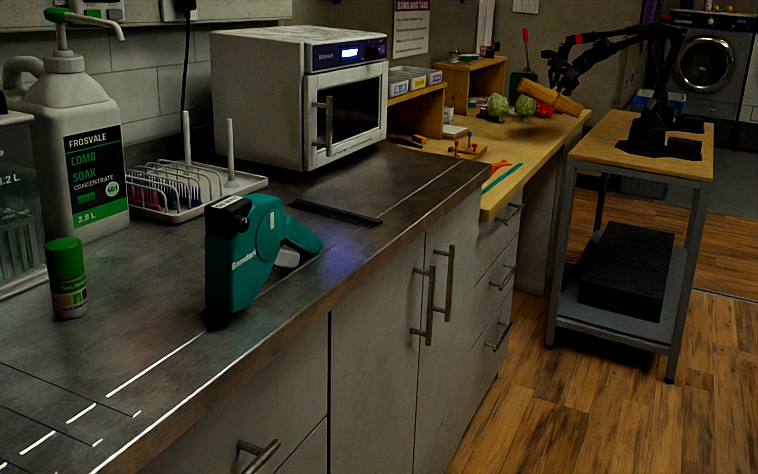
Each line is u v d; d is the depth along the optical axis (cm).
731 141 577.2
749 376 218.9
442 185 123.3
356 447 100.4
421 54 235.3
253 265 72.2
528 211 257.4
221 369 62.2
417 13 224.8
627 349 229.8
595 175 409.7
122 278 78.4
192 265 83.1
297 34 125.4
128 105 114.2
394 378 111.2
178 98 125.2
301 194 112.5
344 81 126.3
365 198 112.9
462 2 264.3
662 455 178.0
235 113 122.1
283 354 75.5
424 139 198.5
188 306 73.1
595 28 386.8
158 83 119.9
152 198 101.0
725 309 265.3
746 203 408.4
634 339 212.3
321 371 85.2
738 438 187.3
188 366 62.3
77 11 95.1
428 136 206.6
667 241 270.1
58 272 66.7
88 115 83.8
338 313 87.1
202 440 63.7
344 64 125.1
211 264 68.8
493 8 406.5
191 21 119.7
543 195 253.2
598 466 172.0
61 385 58.0
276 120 118.8
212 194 107.9
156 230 93.0
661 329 217.2
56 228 84.1
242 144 123.4
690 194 418.4
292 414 79.8
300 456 83.5
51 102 80.4
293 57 113.8
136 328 68.0
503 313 190.3
